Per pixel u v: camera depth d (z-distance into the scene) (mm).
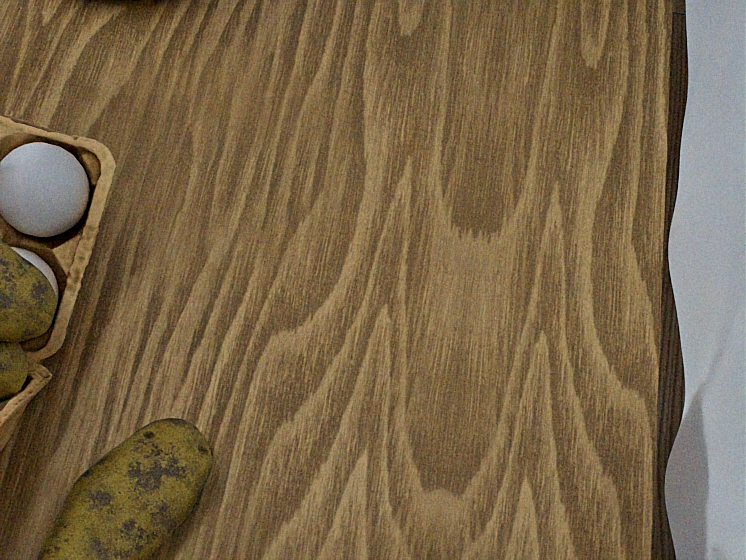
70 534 689
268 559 732
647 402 804
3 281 699
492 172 880
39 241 770
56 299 719
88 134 865
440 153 884
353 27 933
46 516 732
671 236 859
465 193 869
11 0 916
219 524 739
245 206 848
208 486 750
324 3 942
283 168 866
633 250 859
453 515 755
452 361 805
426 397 791
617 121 912
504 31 944
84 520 693
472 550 746
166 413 770
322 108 894
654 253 859
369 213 854
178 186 851
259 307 812
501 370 805
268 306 813
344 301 820
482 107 907
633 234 865
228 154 868
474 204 866
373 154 878
